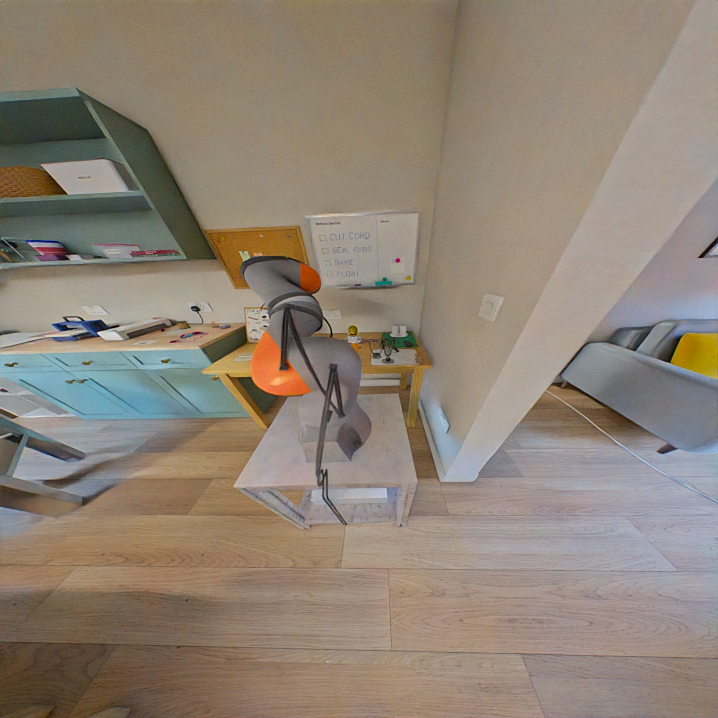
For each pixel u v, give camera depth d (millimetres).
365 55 712
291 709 523
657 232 301
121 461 1234
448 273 836
